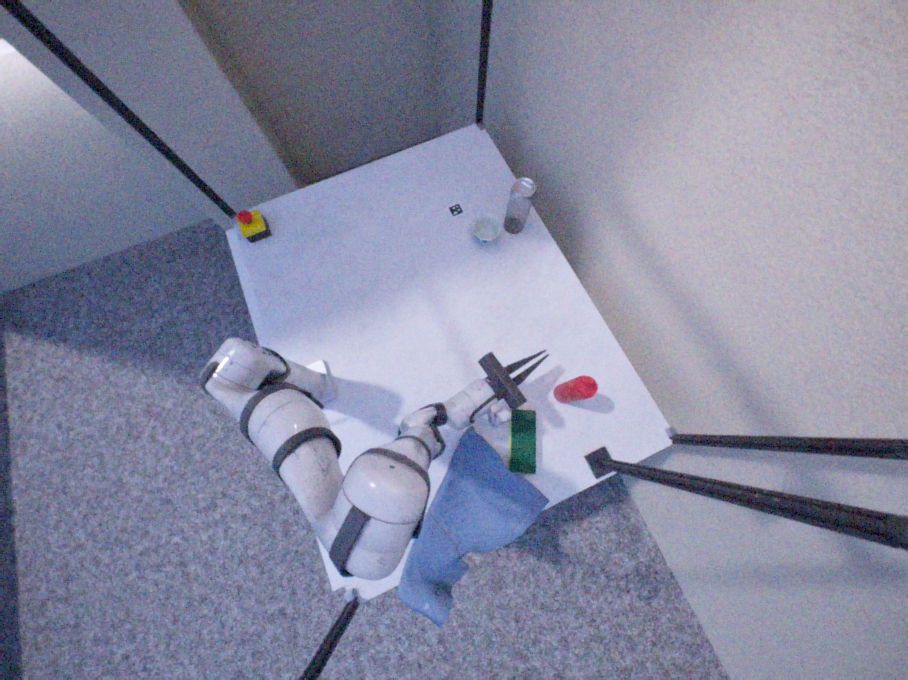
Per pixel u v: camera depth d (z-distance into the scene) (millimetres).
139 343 1727
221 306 1776
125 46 931
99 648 1362
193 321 1756
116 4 857
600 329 914
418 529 349
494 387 674
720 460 861
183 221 1879
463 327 923
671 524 1239
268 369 599
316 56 1430
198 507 1503
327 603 1390
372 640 1351
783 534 765
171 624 1380
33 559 1458
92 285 1827
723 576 1058
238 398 487
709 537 1044
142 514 1500
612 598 1375
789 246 524
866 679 711
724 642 1221
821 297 511
